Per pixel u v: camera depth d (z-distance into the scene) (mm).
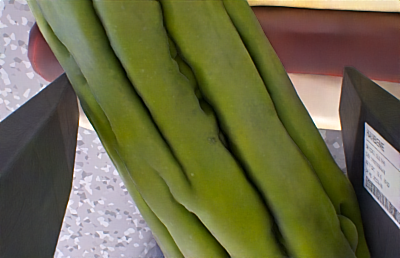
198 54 101
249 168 105
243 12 108
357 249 116
